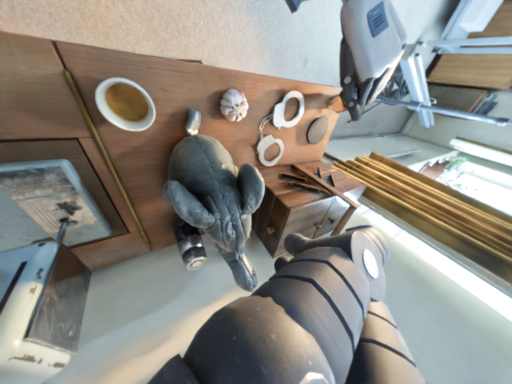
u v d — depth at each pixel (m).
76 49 0.209
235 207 0.259
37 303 0.153
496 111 1.838
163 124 0.303
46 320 0.153
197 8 0.739
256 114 0.385
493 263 0.400
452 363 0.370
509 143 1.814
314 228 0.482
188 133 0.303
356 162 0.783
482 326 0.442
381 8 0.280
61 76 0.214
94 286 0.399
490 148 1.543
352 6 0.280
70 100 0.230
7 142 0.224
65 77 0.214
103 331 0.337
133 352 0.319
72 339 0.177
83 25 0.619
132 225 0.389
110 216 0.351
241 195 0.282
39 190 0.249
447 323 0.437
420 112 1.250
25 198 0.247
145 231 0.418
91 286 0.398
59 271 0.183
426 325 0.426
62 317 0.171
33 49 0.193
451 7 1.551
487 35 1.536
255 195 0.262
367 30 0.290
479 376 0.358
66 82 0.219
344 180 0.506
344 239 0.059
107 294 0.389
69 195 0.271
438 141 2.266
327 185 0.437
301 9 0.945
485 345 0.407
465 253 0.431
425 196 0.583
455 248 0.443
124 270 0.437
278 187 0.412
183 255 0.363
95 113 0.250
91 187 0.303
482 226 0.482
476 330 0.432
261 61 0.998
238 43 0.889
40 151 0.244
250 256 0.519
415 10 1.359
